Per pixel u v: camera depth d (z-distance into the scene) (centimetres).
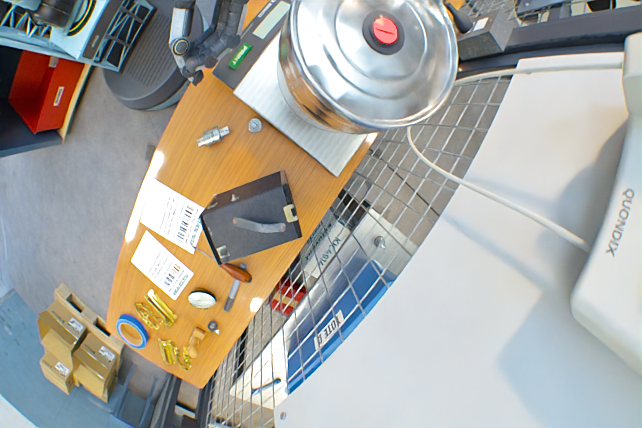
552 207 13.9
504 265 16.5
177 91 100.9
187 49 27.9
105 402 137.2
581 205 11.2
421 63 18.8
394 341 23.0
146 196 46.3
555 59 16.8
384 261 64.2
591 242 9.4
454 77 19.0
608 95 9.5
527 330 11.7
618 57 8.0
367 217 60.0
